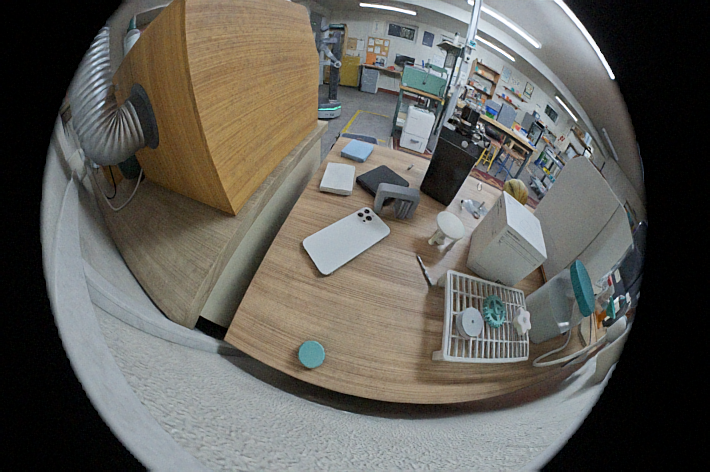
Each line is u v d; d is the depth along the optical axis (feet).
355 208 1.151
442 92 5.815
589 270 0.431
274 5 0.507
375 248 0.977
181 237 0.791
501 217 0.738
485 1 2.153
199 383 0.254
